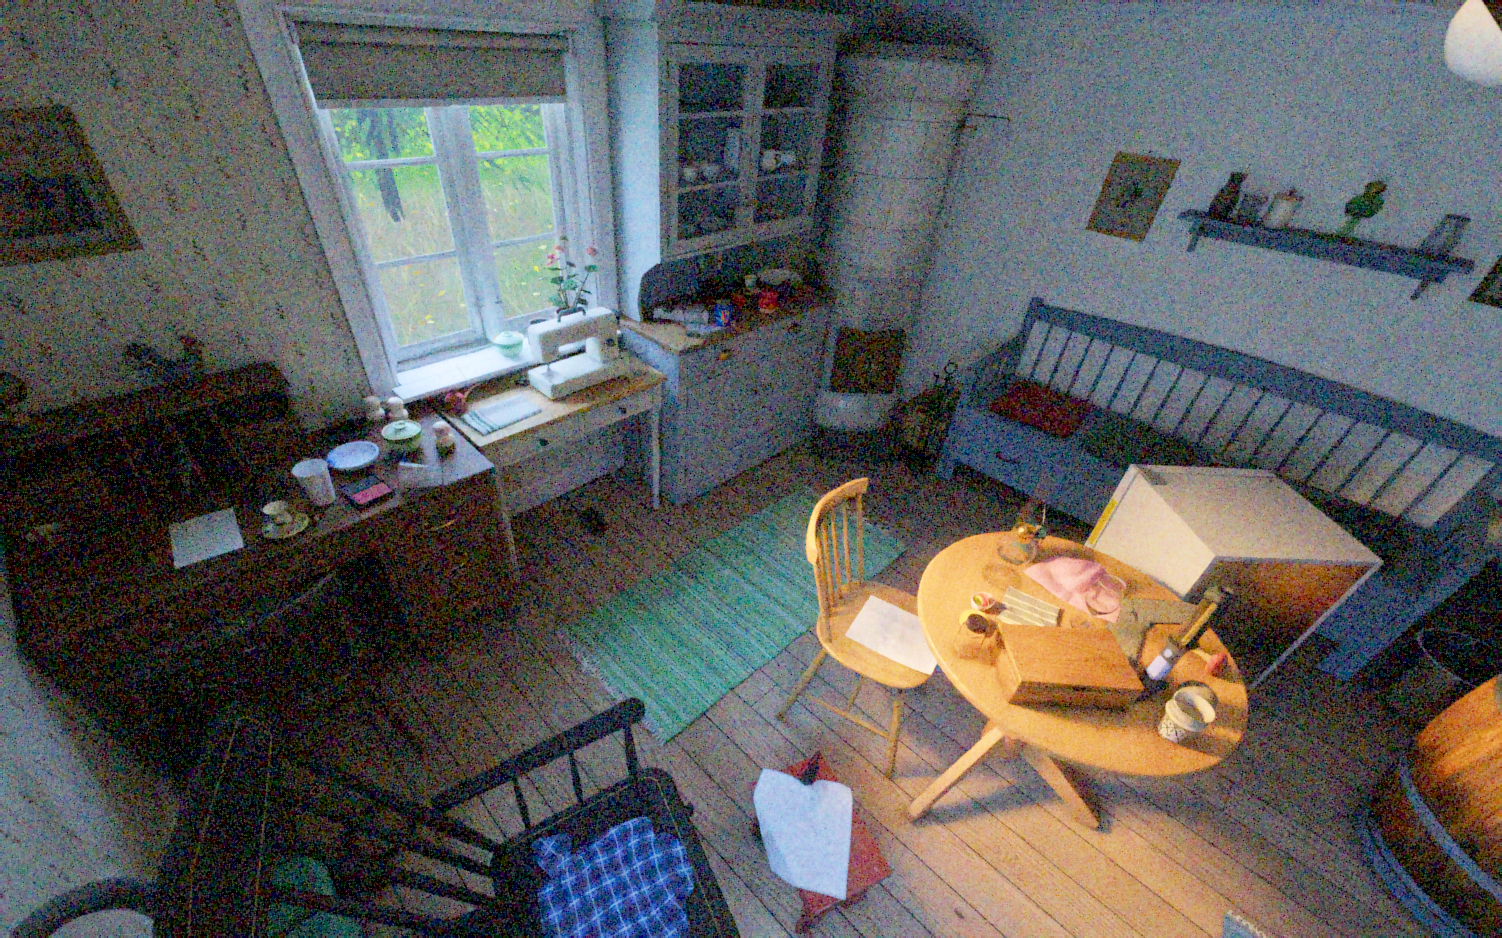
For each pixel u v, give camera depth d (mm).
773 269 3187
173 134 1590
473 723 2112
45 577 1558
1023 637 1477
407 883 1074
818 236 3610
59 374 1653
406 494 1895
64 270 1570
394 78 1895
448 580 2144
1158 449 2795
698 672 2326
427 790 1924
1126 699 1404
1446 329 2298
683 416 2815
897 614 2027
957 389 3798
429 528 1956
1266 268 2572
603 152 2407
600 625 2476
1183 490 1964
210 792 817
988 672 1500
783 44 2404
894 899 1758
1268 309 2619
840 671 2371
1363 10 2121
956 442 3275
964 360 3687
